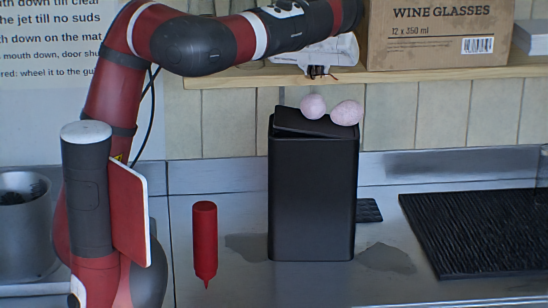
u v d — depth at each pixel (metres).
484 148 2.872
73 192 1.728
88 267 1.779
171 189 2.812
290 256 2.503
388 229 2.658
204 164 2.794
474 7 2.434
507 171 2.910
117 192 1.723
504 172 2.910
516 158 2.897
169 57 1.814
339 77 2.458
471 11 2.436
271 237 2.484
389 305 2.341
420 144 2.862
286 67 2.489
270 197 2.438
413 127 2.839
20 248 2.381
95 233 1.755
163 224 2.674
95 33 2.618
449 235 2.619
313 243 2.487
